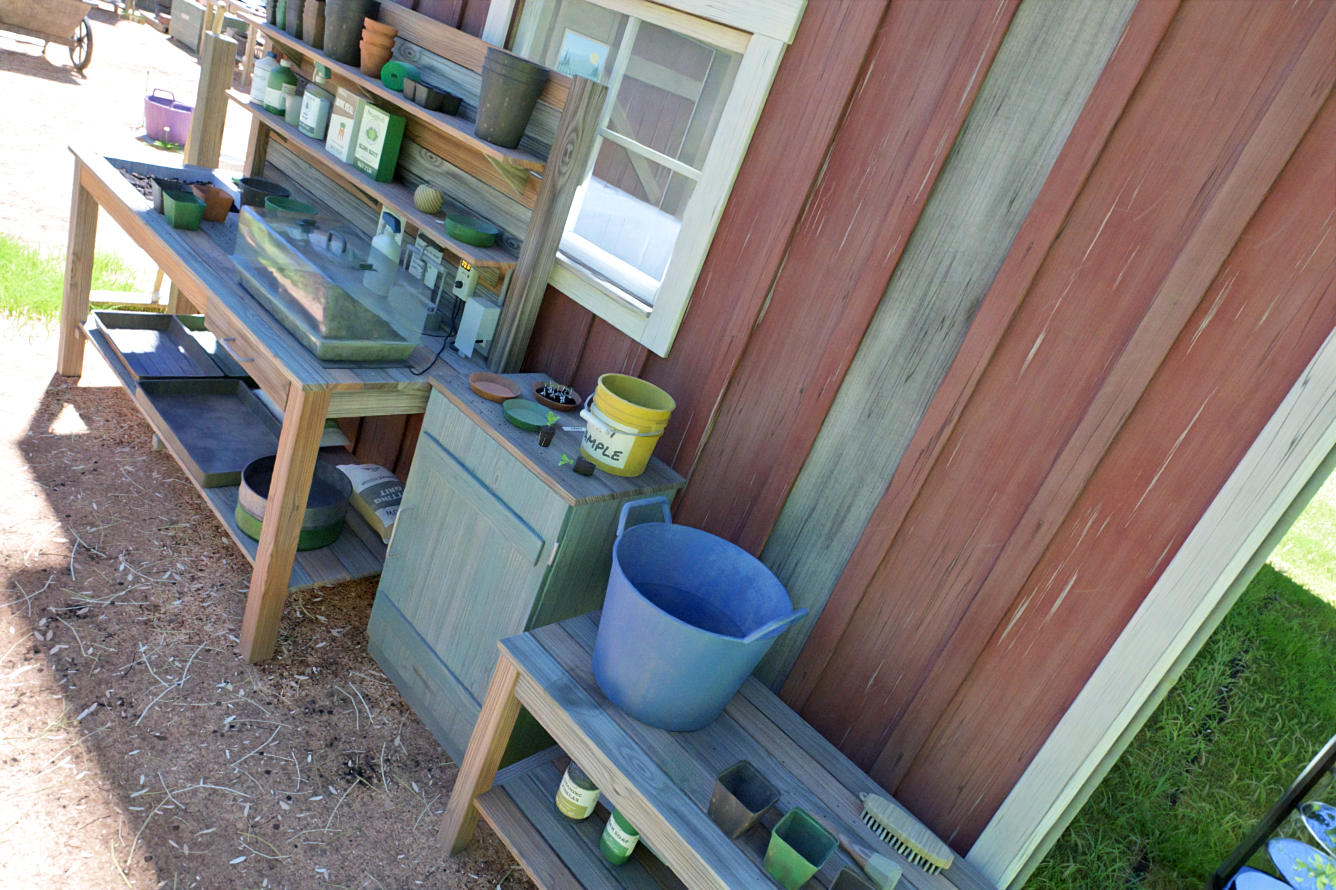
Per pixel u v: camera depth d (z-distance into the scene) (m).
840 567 1.891
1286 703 4.557
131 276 4.269
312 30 2.795
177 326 3.321
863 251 1.805
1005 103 1.596
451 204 2.588
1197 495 1.434
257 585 2.232
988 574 1.660
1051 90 1.542
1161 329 1.438
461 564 2.140
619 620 1.681
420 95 2.402
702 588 1.966
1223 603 1.577
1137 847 2.931
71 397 3.140
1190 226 1.416
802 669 1.952
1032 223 1.562
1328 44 1.272
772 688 2.032
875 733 1.860
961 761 1.736
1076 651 1.577
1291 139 1.307
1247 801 3.441
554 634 1.888
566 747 1.717
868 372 1.817
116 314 3.218
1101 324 1.514
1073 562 1.571
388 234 2.634
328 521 2.450
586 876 1.851
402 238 2.769
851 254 1.824
